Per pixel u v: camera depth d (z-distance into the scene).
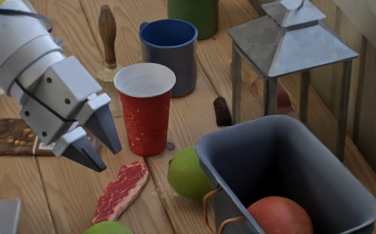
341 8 1.262
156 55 1.327
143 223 1.144
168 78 1.232
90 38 1.519
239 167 1.083
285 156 1.091
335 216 1.008
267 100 1.116
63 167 1.239
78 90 0.954
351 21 1.256
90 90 0.962
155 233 1.129
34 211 1.166
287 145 1.082
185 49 1.327
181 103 1.358
